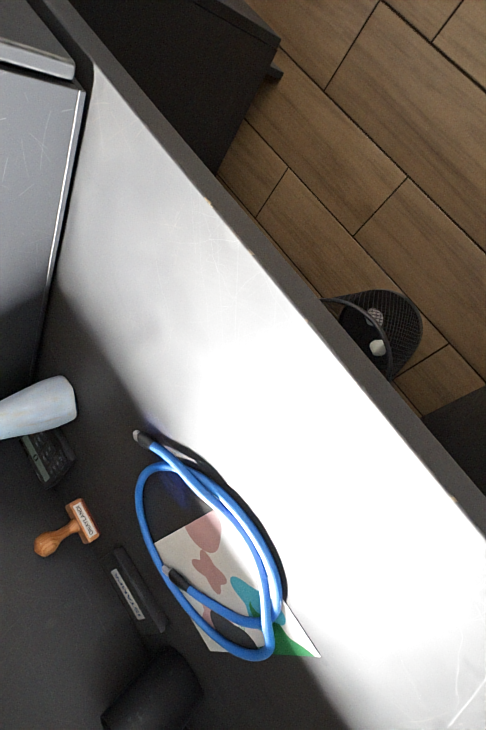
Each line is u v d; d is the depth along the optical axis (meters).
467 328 0.787
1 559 0.511
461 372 0.822
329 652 0.252
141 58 0.652
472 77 0.661
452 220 0.745
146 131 0.211
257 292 0.195
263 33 0.757
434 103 0.706
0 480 0.560
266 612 0.264
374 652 0.223
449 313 0.801
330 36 0.786
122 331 0.300
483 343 0.776
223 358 0.229
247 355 0.215
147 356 0.286
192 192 0.203
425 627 0.192
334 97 0.816
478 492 0.172
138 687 0.418
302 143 0.895
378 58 0.742
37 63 0.201
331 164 0.865
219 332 0.224
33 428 0.387
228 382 0.233
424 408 0.903
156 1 0.595
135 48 0.633
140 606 0.448
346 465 0.192
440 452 0.175
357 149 0.818
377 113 0.772
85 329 0.343
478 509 0.164
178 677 0.426
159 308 0.257
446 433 0.628
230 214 0.201
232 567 0.301
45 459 0.530
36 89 0.209
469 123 0.682
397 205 0.801
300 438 0.208
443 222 0.755
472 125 0.680
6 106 0.207
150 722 0.392
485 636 0.171
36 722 0.446
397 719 0.228
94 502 0.486
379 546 0.195
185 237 0.218
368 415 0.174
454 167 0.716
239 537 0.266
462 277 0.764
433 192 0.750
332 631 0.243
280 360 0.199
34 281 0.332
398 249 0.828
